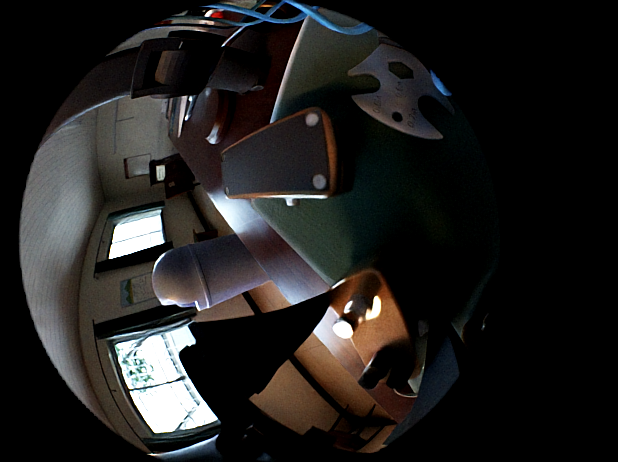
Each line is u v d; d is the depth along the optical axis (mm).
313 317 73
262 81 99
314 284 130
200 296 759
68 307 604
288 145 57
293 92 85
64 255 808
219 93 142
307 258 129
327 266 113
